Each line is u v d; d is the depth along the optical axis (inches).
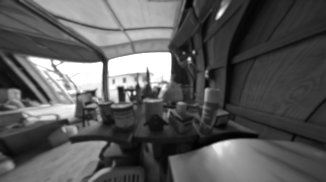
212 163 6.01
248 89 23.94
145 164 25.07
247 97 24.19
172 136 10.81
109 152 17.04
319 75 17.23
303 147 9.22
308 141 18.22
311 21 17.75
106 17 44.63
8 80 101.87
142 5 37.91
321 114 17.12
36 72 100.23
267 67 21.20
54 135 34.01
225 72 30.39
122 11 40.76
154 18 43.66
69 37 64.46
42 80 102.20
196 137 10.78
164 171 17.96
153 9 39.10
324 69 17.01
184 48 93.12
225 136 9.92
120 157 16.23
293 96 18.68
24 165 30.29
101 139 9.30
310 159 7.99
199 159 6.41
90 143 33.66
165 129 12.85
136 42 75.48
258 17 24.51
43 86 102.07
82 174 23.42
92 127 10.87
